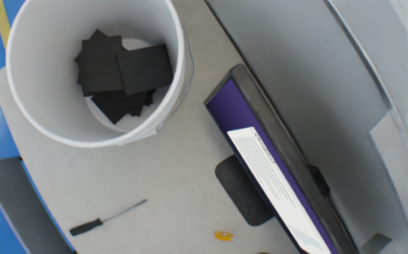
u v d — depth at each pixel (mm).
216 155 727
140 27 740
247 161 535
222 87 442
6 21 1675
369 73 311
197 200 685
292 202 382
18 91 440
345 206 580
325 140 556
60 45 641
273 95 750
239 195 675
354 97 390
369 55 304
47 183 699
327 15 374
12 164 773
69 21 625
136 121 757
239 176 694
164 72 675
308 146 671
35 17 519
